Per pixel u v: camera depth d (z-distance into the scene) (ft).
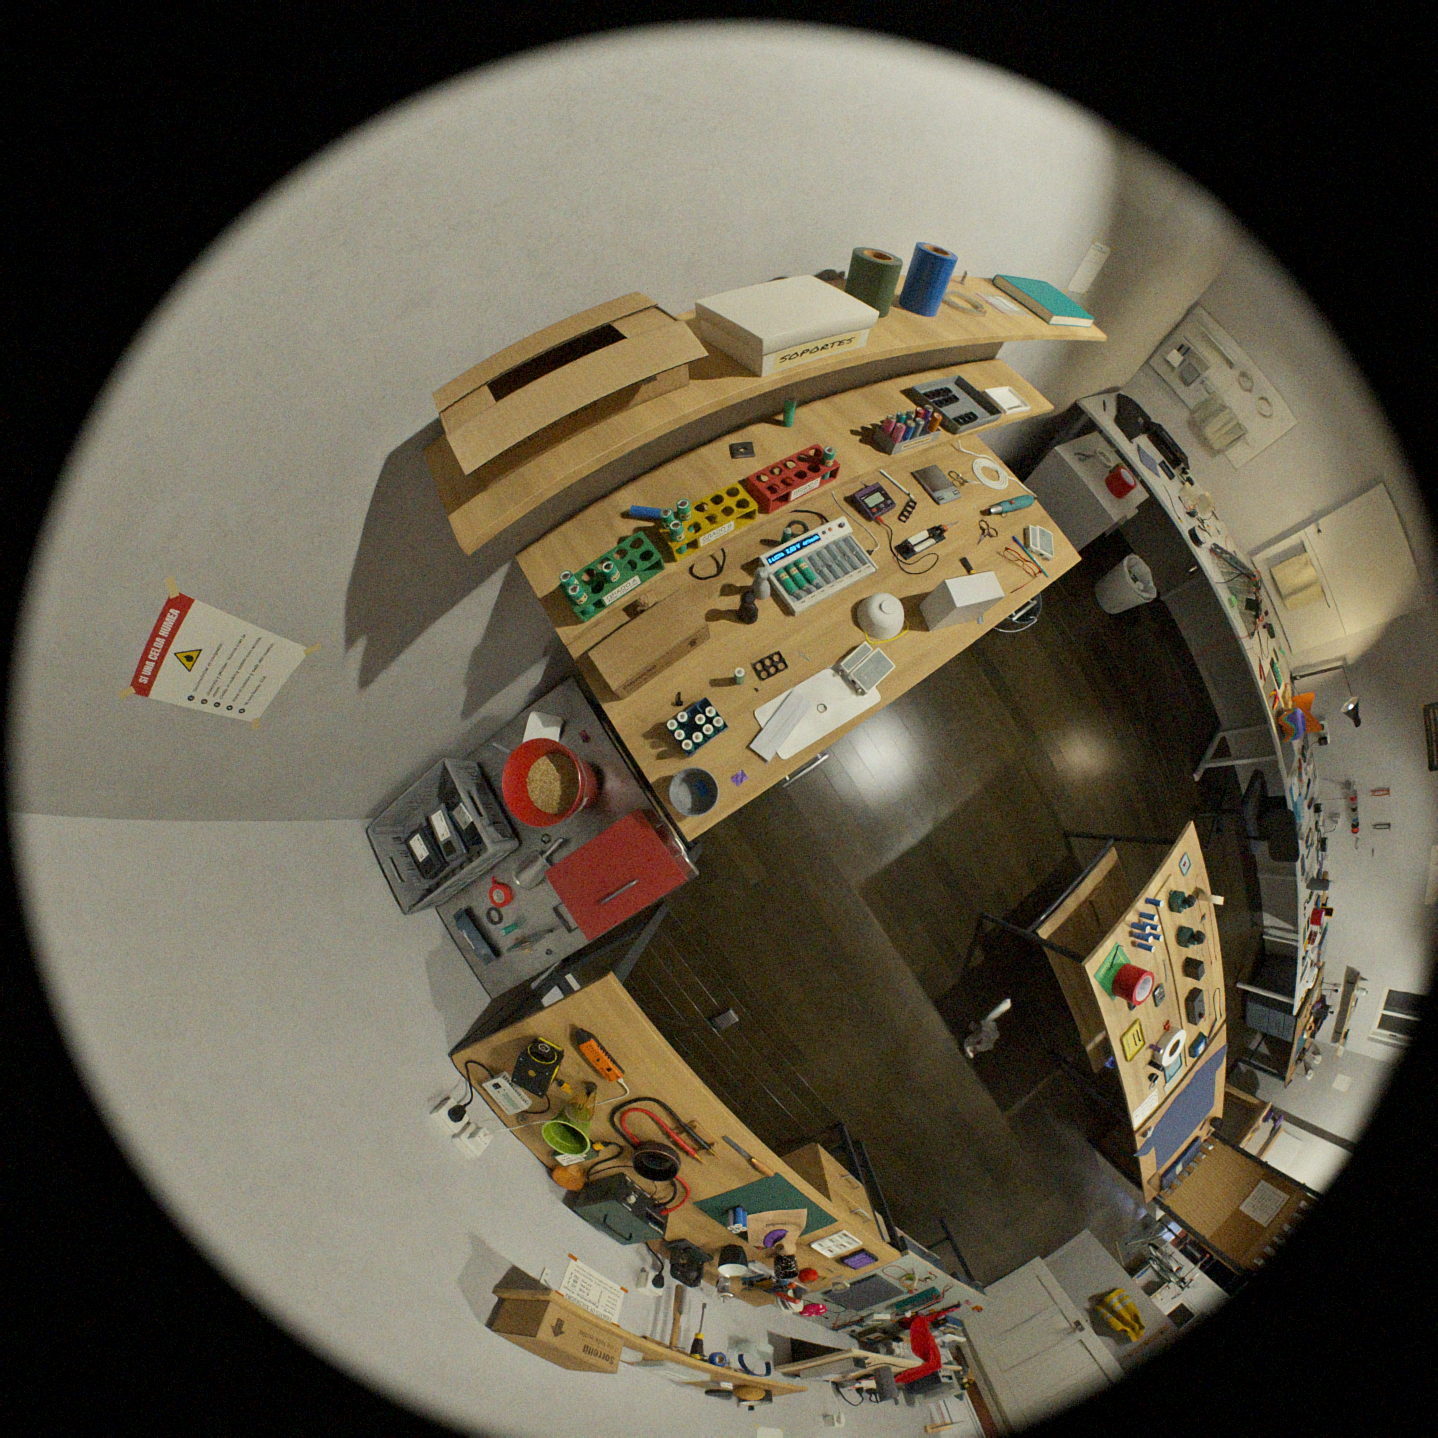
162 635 0.642
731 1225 2.252
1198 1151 2.325
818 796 5.637
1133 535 5.925
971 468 3.483
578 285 0.929
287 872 2.144
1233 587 3.394
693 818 3.138
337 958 2.216
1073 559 3.392
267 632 1.230
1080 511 4.188
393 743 2.868
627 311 0.920
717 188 0.665
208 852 1.419
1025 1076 5.134
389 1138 1.532
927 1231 4.705
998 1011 5.292
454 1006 3.129
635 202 0.641
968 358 2.372
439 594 2.034
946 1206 4.795
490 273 0.686
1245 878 5.395
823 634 3.278
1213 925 2.973
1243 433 2.119
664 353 0.940
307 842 2.512
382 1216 0.957
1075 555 3.398
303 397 0.606
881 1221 4.226
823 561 3.278
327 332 0.471
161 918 0.804
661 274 1.037
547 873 3.265
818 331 1.066
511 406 0.892
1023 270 1.328
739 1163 2.552
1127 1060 2.807
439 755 3.586
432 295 0.633
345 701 2.081
